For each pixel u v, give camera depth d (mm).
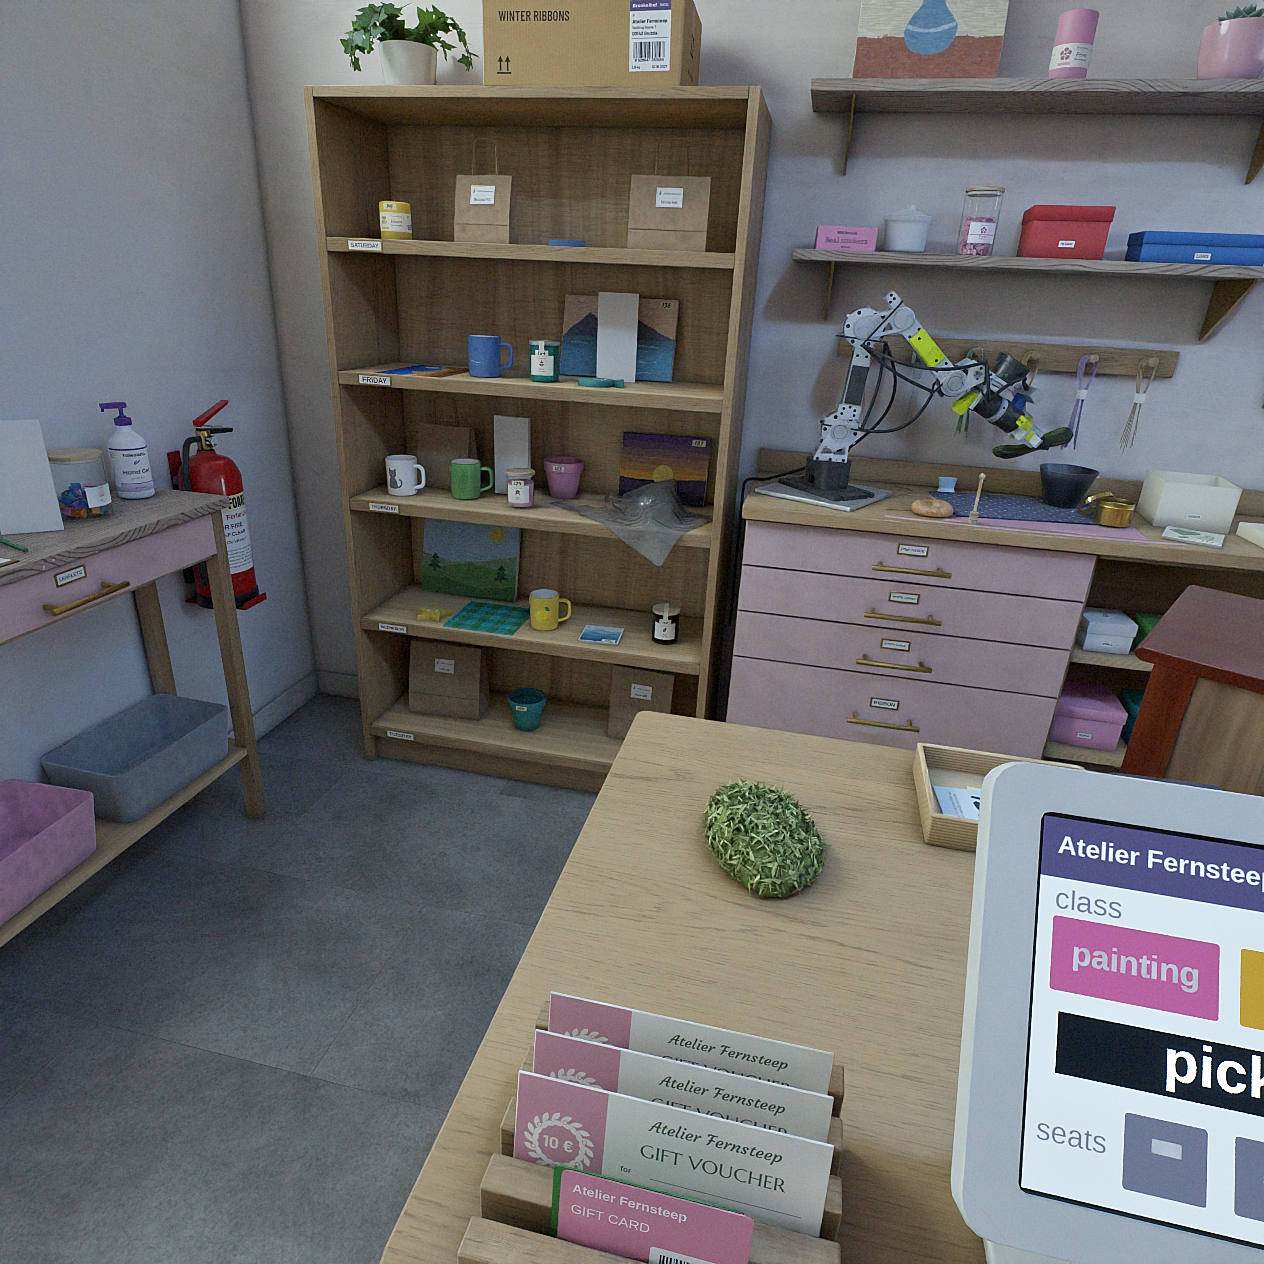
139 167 1857
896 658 1923
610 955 564
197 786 1921
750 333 2053
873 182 1925
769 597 1937
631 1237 364
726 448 1878
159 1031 1555
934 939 592
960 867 669
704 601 2378
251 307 2274
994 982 346
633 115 1828
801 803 742
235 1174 1316
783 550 1888
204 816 2168
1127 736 1995
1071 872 353
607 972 549
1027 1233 324
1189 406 1949
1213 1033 331
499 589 2442
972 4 1716
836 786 771
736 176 1962
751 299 1968
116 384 1871
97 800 1765
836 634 1934
